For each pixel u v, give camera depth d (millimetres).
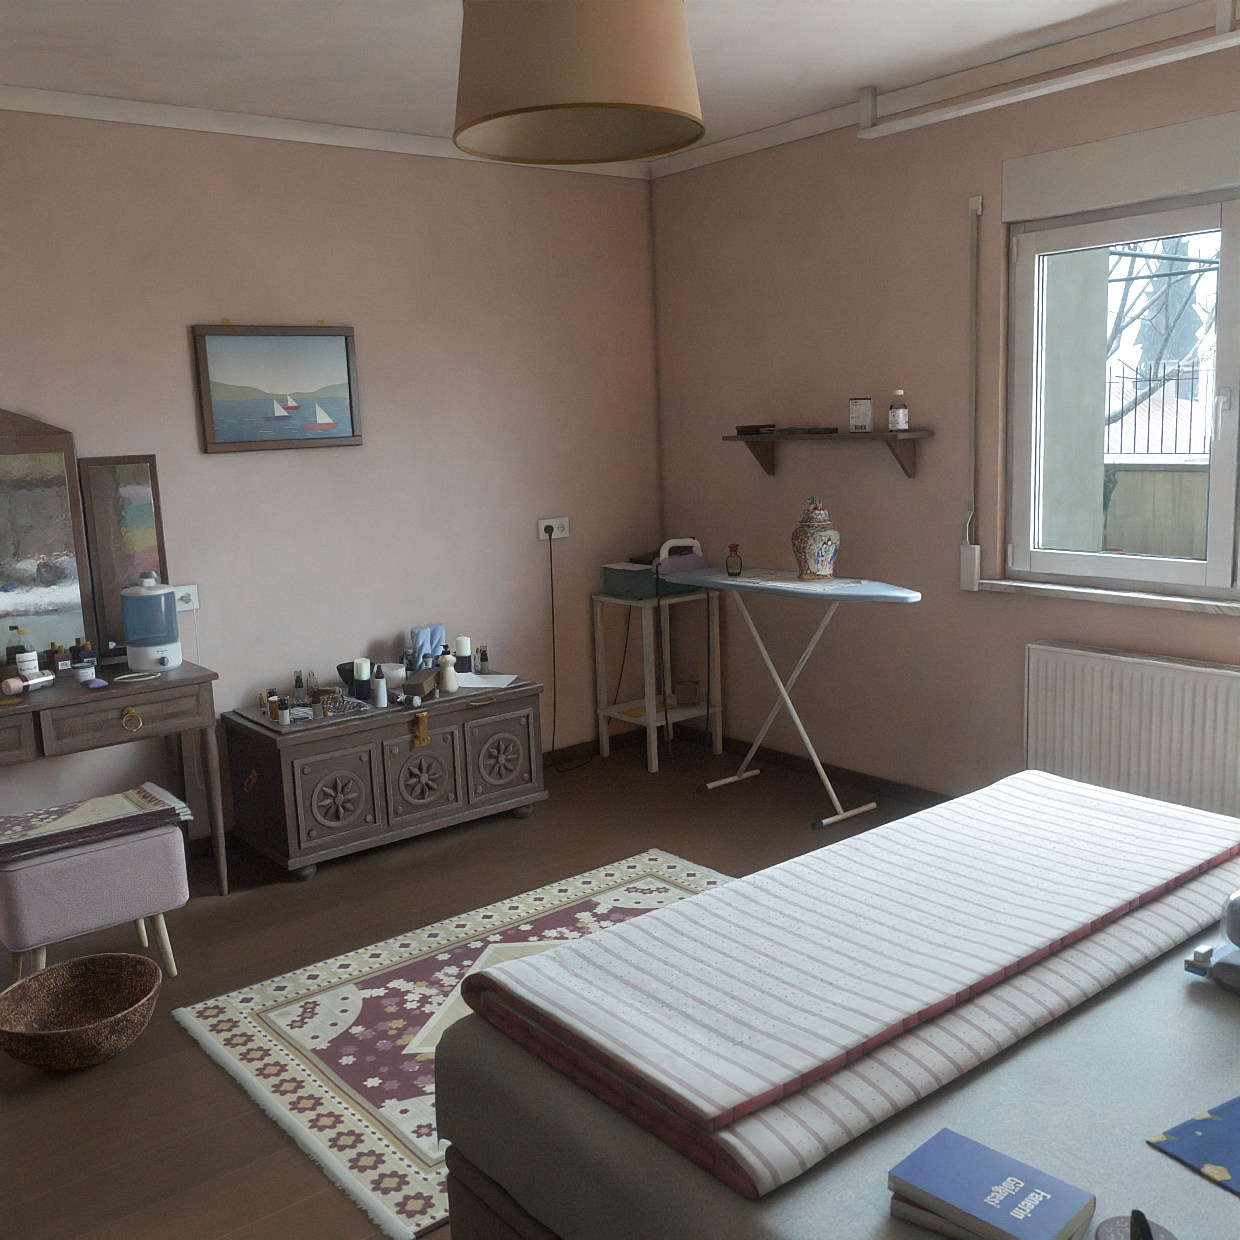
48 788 4055
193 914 3883
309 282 4429
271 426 4381
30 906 3139
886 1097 1577
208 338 4207
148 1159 2588
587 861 4200
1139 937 1995
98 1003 3196
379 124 4395
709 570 4950
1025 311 4029
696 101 2157
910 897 2130
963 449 4262
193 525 4261
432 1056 2948
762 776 5079
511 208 4924
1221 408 3562
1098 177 3741
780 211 4777
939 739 4519
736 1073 1577
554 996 1800
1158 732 3704
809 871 2257
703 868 4069
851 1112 1544
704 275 5162
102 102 3897
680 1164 1508
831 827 4436
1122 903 2052
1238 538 3602
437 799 4377
